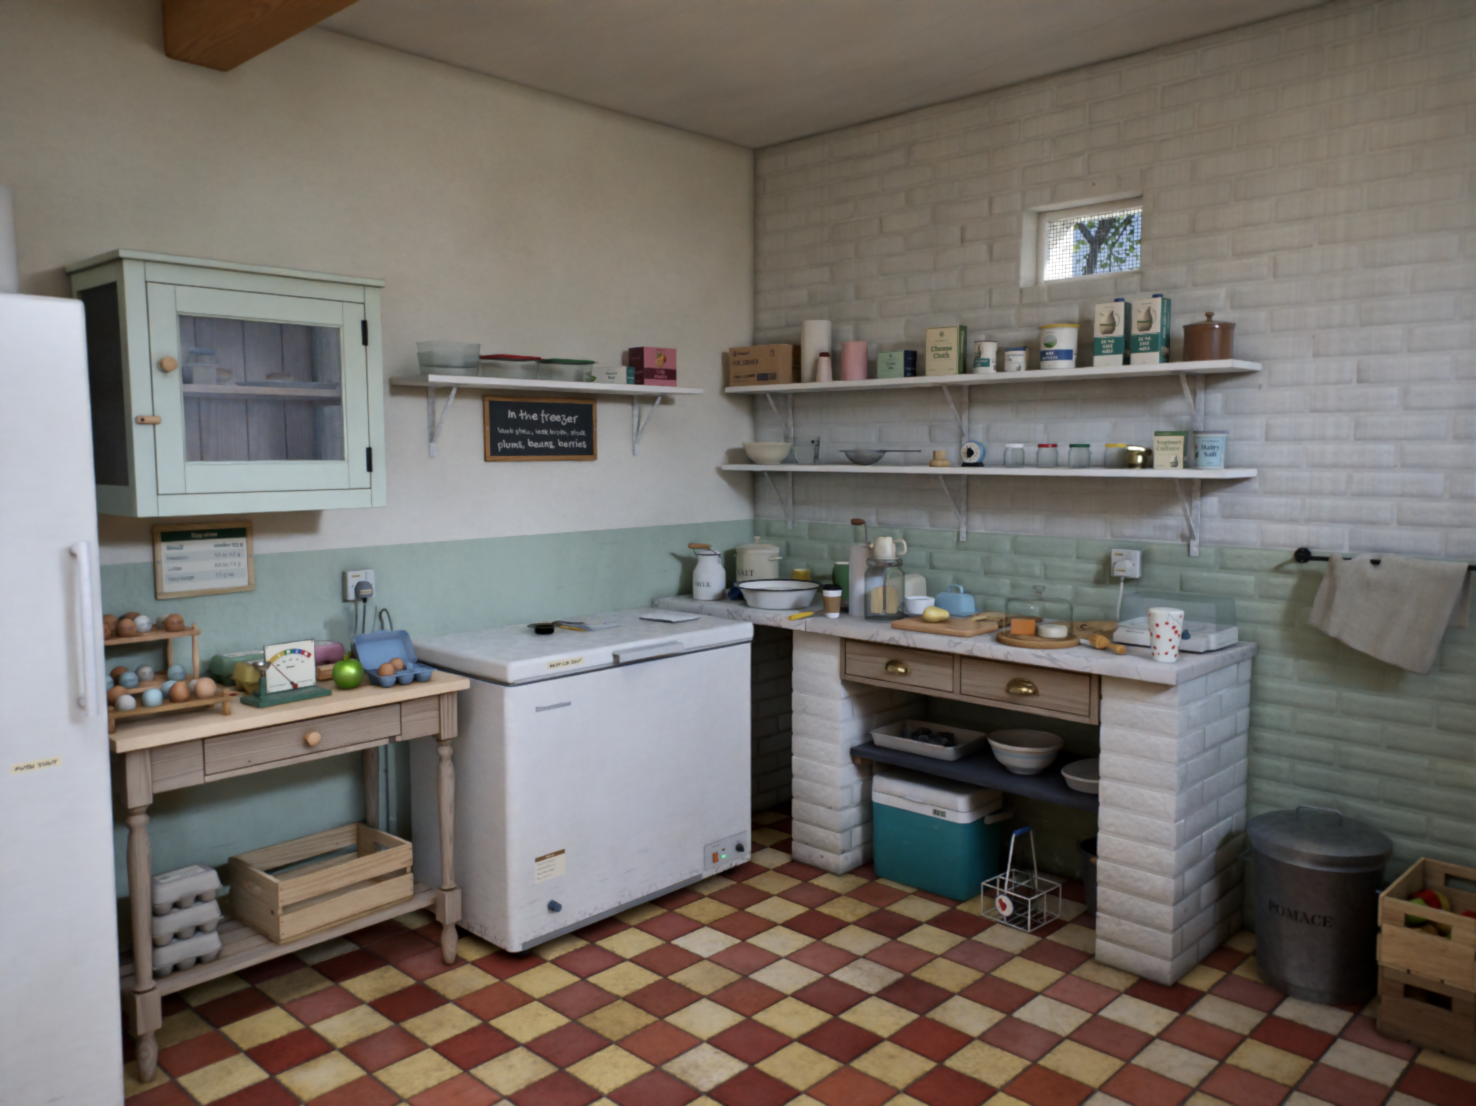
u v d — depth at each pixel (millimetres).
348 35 3256
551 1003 2926
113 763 2573
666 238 4189
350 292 2932
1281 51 3145
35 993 2229
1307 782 3222
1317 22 3078
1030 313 3711
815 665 3776
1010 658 3200
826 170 4250
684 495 4336
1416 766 3033
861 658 3627
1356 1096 2523
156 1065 2601
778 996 2956
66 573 2218
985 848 3628
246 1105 2493
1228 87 3243
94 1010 2307
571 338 3900
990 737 3541
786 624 3778
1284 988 2983
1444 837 3001
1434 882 2999
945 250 3918
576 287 3903
